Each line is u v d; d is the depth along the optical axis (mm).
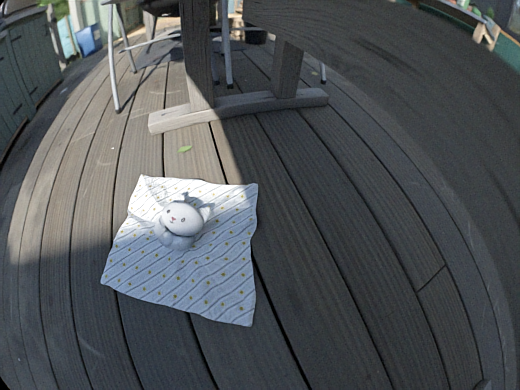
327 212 432
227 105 558
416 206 464
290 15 198
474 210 82
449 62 69
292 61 500
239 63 881
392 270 360
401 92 115
